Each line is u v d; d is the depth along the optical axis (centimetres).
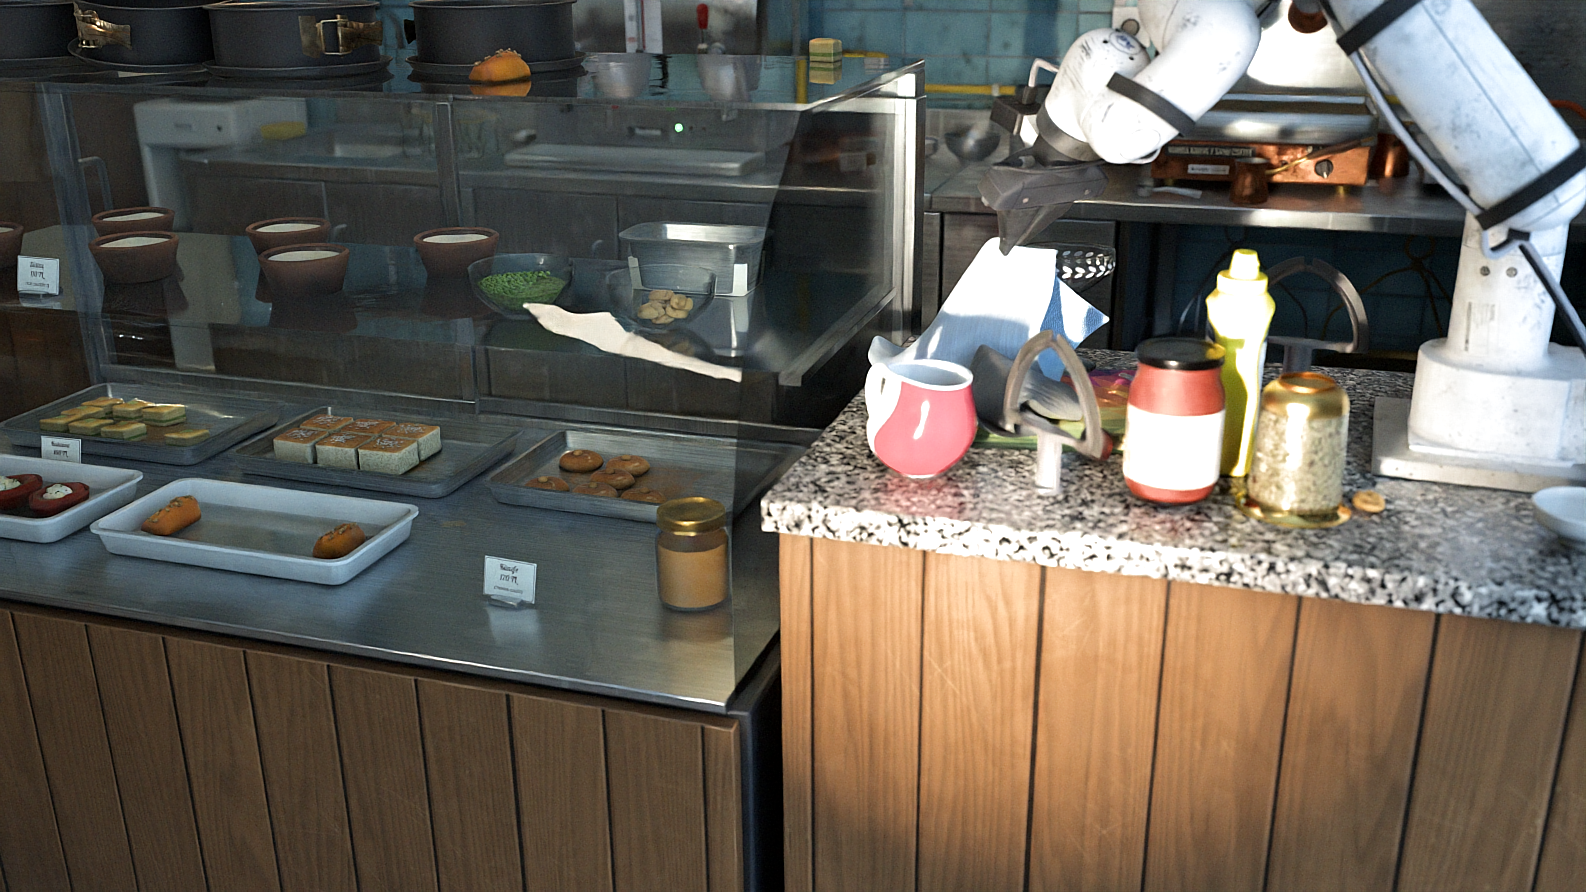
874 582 125.6
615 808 140.4
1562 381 122.1
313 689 147.5
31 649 158.6
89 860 167.4
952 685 126.6
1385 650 113.5
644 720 135.8
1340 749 117.4
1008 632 123.2
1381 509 119.8
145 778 159.8
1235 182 272.2
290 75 159.7
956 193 284.5
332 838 153.9
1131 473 121.8
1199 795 122.7
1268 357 308.9
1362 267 326.3
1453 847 117.2
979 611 123.4
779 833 147.5
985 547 119.0
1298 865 122.0
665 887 141.8
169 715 155.3
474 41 161.9
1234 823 122.6
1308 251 328.8
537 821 144.1
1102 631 120.4
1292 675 116.6
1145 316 339.1
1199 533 116.3
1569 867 114.7
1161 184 291.2
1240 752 120.2
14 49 175.6
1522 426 124.4
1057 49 331.1
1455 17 110.1
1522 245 119.2
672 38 315.8
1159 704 121.0
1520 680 111.0
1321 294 331.0
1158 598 117.9
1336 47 312.6
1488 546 113.3
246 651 148.7
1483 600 107.8
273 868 158.2
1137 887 127.6
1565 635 108.8
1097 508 121.4
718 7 310.4
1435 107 112.4
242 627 149.1
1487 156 112.0
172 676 153.2
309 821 154.1
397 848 151.4
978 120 340.0
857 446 136.1
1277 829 121.5
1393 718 115.1
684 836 138.9
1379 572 109.6
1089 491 124.9
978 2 333.0
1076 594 120.1
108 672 156.0
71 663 157.3
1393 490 124.4
